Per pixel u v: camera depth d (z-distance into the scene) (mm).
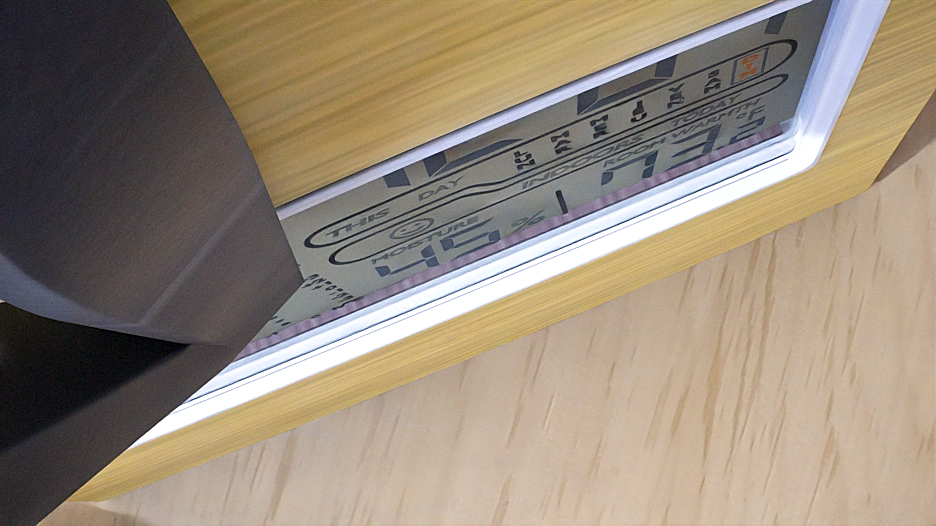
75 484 68
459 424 175
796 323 170
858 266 169
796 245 172
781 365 169
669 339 172
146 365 71
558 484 171
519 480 172
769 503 165
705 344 171
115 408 68
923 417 163
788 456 166
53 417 61
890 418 164
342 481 177
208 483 180
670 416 170
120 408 69
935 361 165
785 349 169
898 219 170
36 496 62
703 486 167
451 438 175
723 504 166
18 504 60
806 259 171
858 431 165
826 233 171
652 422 170
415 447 176
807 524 163
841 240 171
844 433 165
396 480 175
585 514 169
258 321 86
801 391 167
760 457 167
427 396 177
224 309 64
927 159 171
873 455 164
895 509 161
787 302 170
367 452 177
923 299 167
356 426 178
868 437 164
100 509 182
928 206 169
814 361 168
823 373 167
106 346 69
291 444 179
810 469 165
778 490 165
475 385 176
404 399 177
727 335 171
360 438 177
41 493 62
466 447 174
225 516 179
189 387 81
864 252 170
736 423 168
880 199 171
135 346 71
